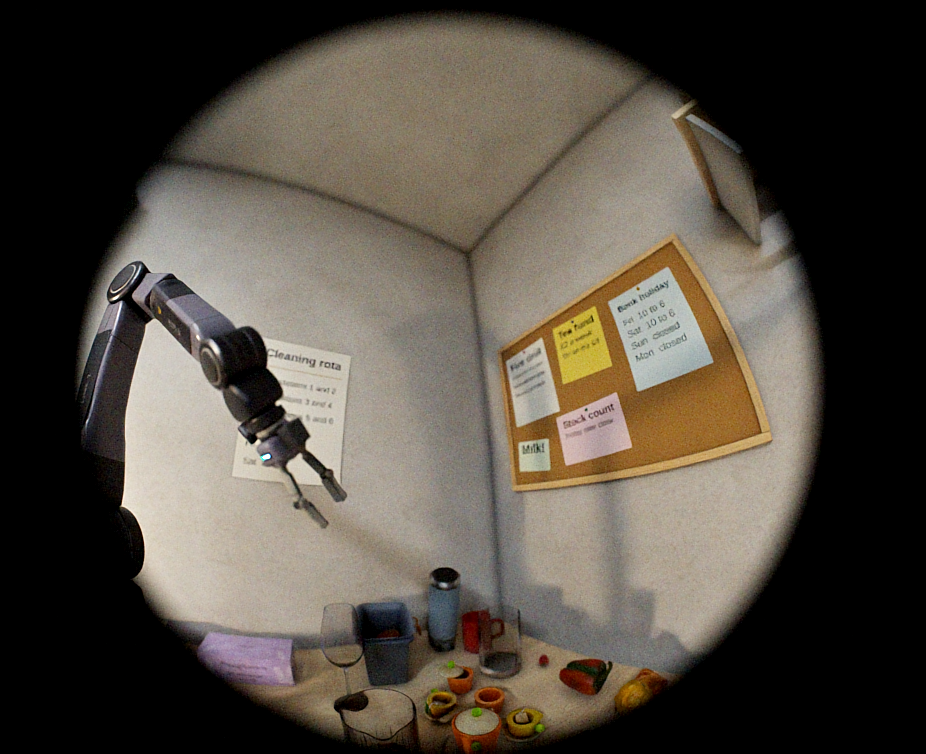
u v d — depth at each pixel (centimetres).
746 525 30.3
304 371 75.2
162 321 22.6
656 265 56.2
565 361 79.5
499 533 89.9
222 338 20.9
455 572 57.6
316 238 94.2
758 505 29.4
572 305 79.5
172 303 21.3
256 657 29.3
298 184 96.2
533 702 28.1
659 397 53.2
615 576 51.5
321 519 26.1
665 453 49.5
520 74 59.4
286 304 78.8
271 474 60.3
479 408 109.0
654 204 56.6
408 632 43.7
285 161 84.0
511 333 105.3
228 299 67.6
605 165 71.4
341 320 88.6
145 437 43.0
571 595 59.7
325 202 103.4
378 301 100.4
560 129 79.3
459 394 105.8
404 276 113.0
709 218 42.9
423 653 49.4
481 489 95.2
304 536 59.2
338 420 76.1
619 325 64.9
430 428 93.1
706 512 38.6
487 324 120.5
